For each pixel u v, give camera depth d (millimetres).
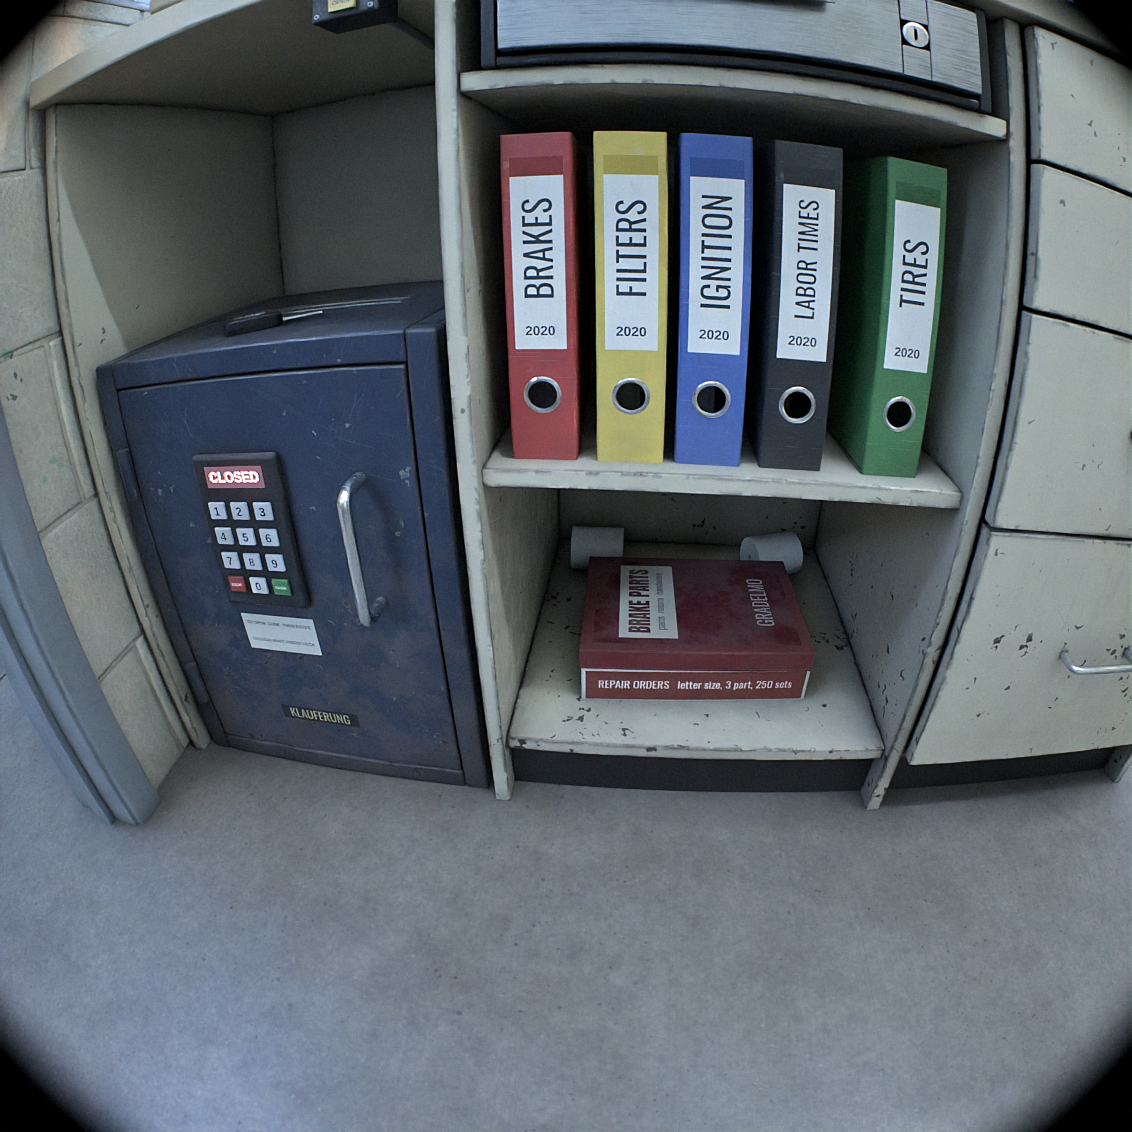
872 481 565
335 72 660
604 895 670
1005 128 369
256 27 420
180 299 738
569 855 721
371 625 649
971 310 503
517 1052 502
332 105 840
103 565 679
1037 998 457
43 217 485
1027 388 454
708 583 888
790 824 741
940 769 745
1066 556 521
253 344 559
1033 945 518
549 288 534
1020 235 409
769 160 474
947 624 599
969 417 528
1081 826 647
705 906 649
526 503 838
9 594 527
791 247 489
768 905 642
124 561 692
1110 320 406
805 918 620
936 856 664
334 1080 457
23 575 530
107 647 685
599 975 581
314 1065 468
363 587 623
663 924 633
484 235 549
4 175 407
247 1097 420
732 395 560
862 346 557
